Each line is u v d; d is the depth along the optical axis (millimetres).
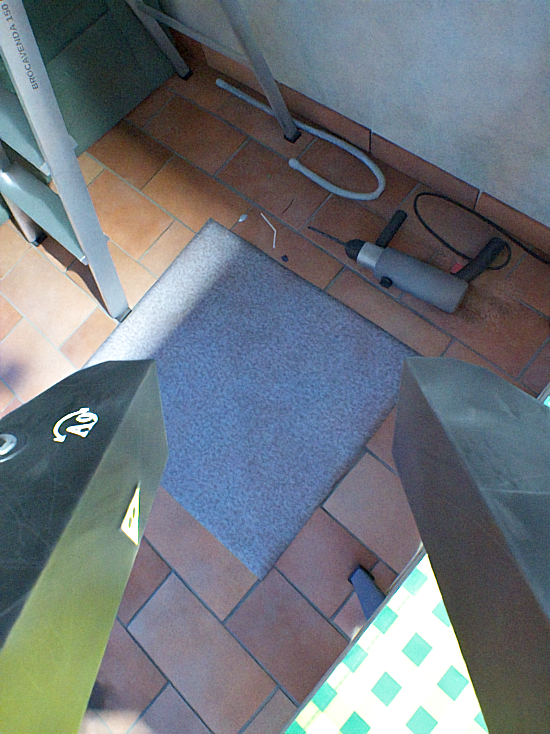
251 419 1039
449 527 69
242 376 1072
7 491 60
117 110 1324
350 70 993
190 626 945
